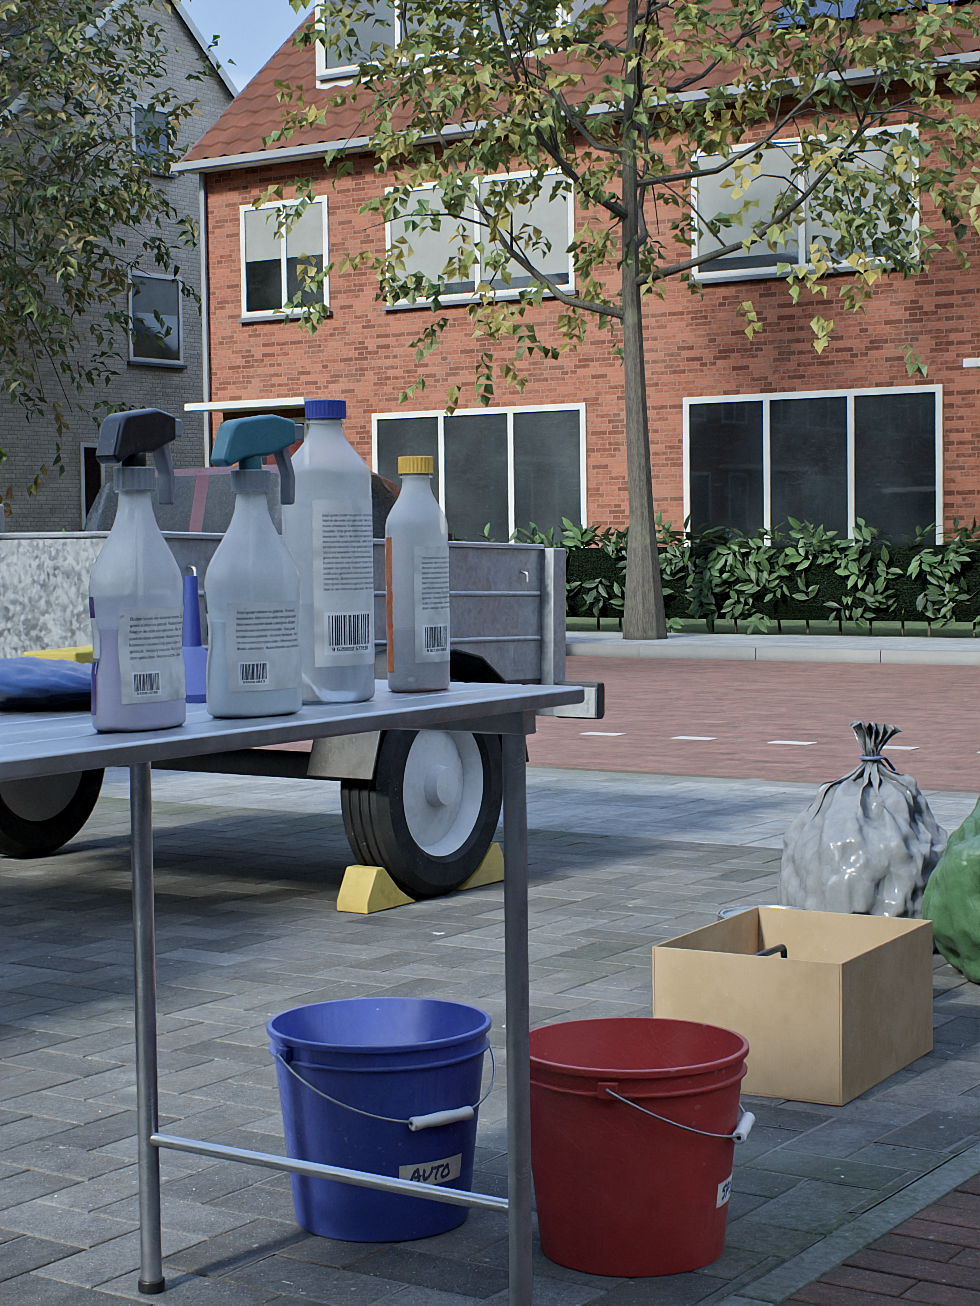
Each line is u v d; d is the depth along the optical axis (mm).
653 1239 2614
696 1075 2599
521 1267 2290
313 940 4831
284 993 4274
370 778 5079
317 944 4783
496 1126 3303
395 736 5190
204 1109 3418
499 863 5602
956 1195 2930
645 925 4962
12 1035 3944
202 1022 4037
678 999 3511
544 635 6007
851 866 4464
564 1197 2641
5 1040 3905
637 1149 2594
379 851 5201
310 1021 2955
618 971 4443
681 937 3616
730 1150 2675
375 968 4511
